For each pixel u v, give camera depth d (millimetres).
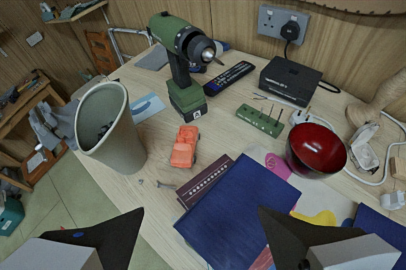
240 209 266
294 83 381
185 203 297
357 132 288
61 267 51
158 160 408
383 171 287
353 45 319
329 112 393
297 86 378
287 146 294
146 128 468
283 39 431
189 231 260
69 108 469
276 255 84
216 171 322
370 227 211
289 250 70
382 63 295
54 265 51
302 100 395
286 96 422
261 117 398
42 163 1618
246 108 416
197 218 269
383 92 265
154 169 397
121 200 371
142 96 545
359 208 240
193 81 405
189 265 284
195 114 434
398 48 264
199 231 257
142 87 572
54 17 923
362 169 292
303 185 315
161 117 479
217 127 428
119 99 322
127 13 827
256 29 491
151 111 498
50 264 51
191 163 365
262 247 229
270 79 419
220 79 492
